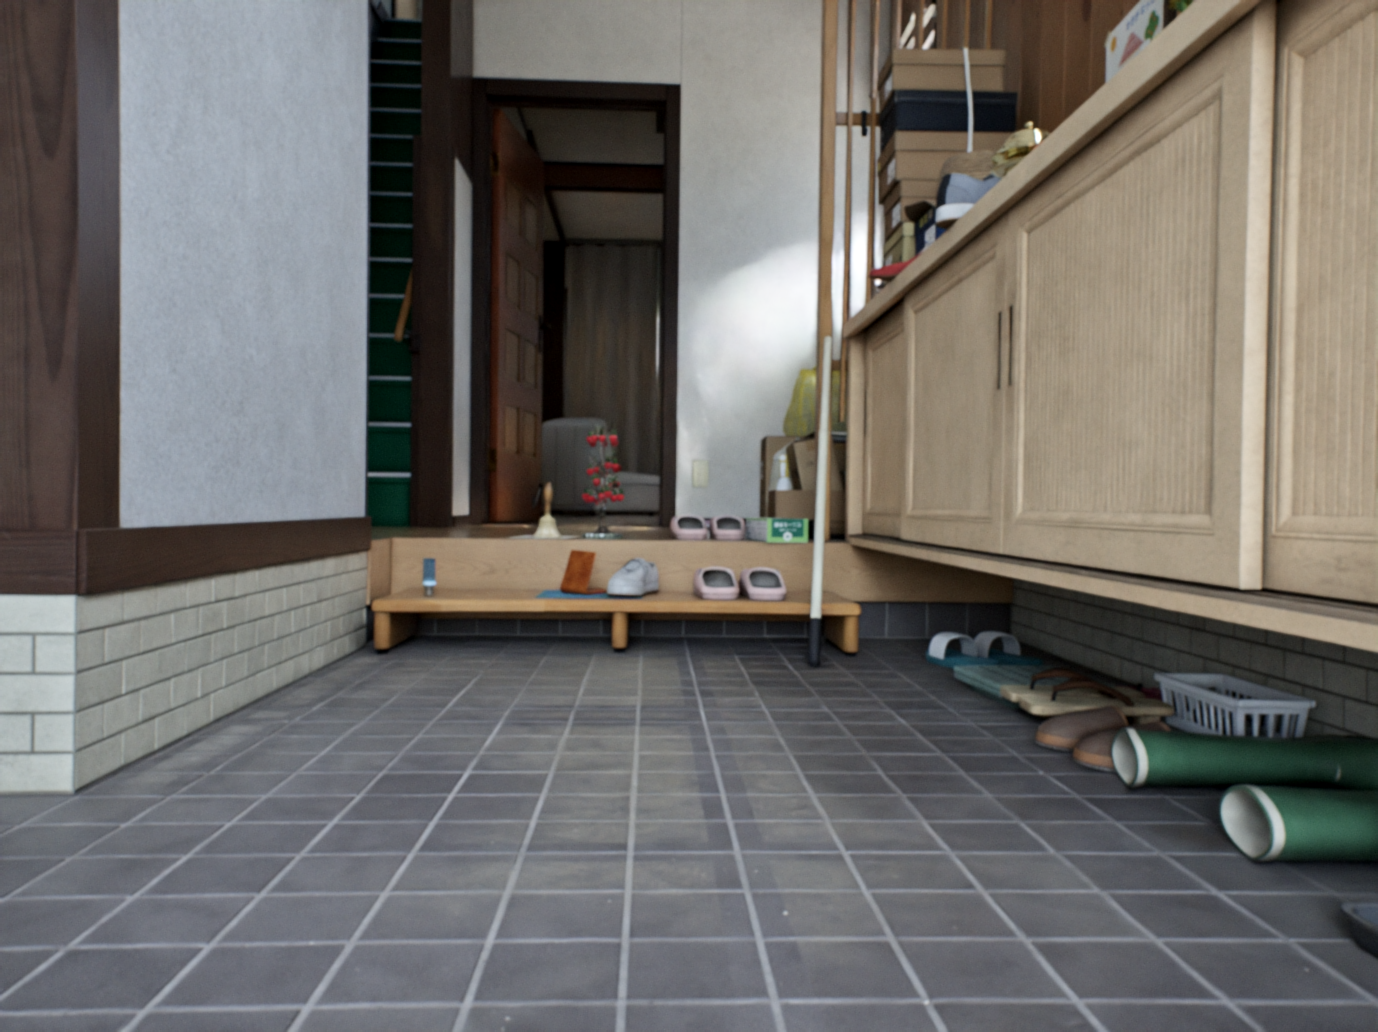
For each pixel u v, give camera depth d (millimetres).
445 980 852
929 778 1499
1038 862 1153
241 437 1926
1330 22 989
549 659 2580
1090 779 1509
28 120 1370
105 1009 805
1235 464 1075
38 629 1373
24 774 1375
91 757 1420
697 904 1017
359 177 2679
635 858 1145
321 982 850
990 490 1867
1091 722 1681
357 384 2675
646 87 4734
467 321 4632
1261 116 1060
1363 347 943
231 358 1877
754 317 4777
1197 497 1164
